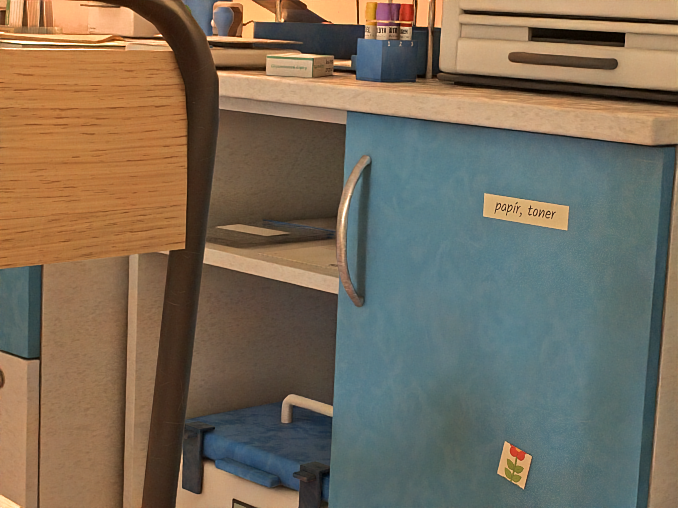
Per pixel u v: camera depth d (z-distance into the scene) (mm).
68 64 888
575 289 1432
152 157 943
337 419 1670
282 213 2087
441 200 1540
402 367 1596
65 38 1929
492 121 1460
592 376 1426
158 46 1825
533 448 1481
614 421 1412
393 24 1728
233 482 1898
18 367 1892
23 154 874
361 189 1618
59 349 1905
